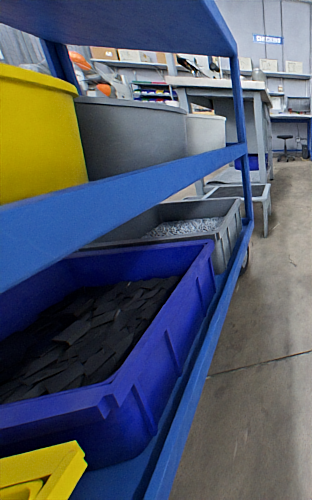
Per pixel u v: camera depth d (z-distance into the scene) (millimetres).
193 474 273
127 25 361
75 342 240
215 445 299
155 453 192
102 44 441
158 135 250
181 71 2943
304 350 429
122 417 171
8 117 103
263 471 276
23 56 1978
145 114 232
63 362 222
